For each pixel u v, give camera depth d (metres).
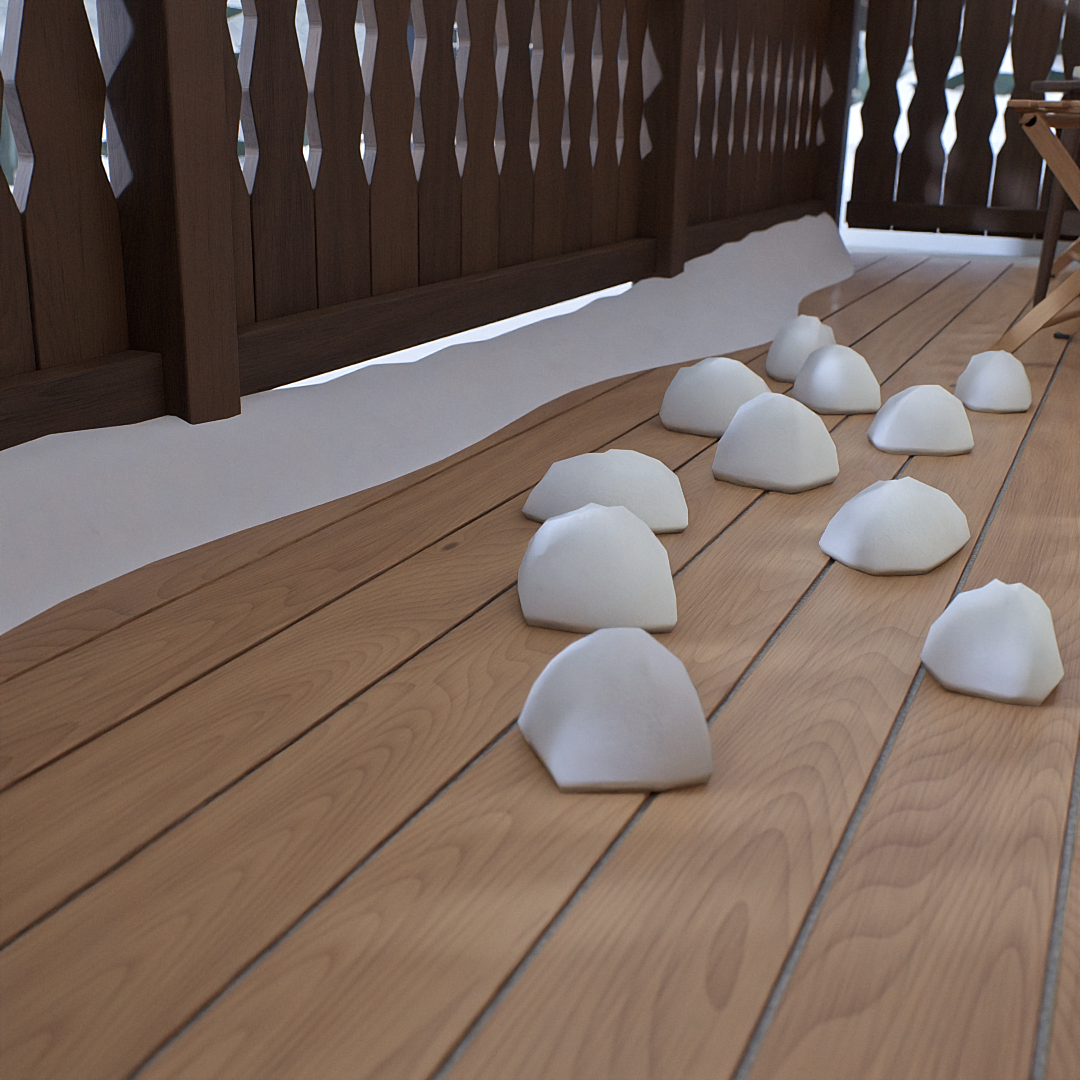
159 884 0.741
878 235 4.471
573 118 2.371
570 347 2.186
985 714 0.976
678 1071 0.606
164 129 1.316
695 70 2.933
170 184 1.331
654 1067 0.608
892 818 0.829
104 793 0.836
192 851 0.774
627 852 0.784
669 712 0.853
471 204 2.066
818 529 1.401
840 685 1.020
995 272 3.763
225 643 1.071
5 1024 0.626
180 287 1.363
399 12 1.794
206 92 1.349
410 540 1.334
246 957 0.680
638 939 0.702
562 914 0.731
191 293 1.375
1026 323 2.299
